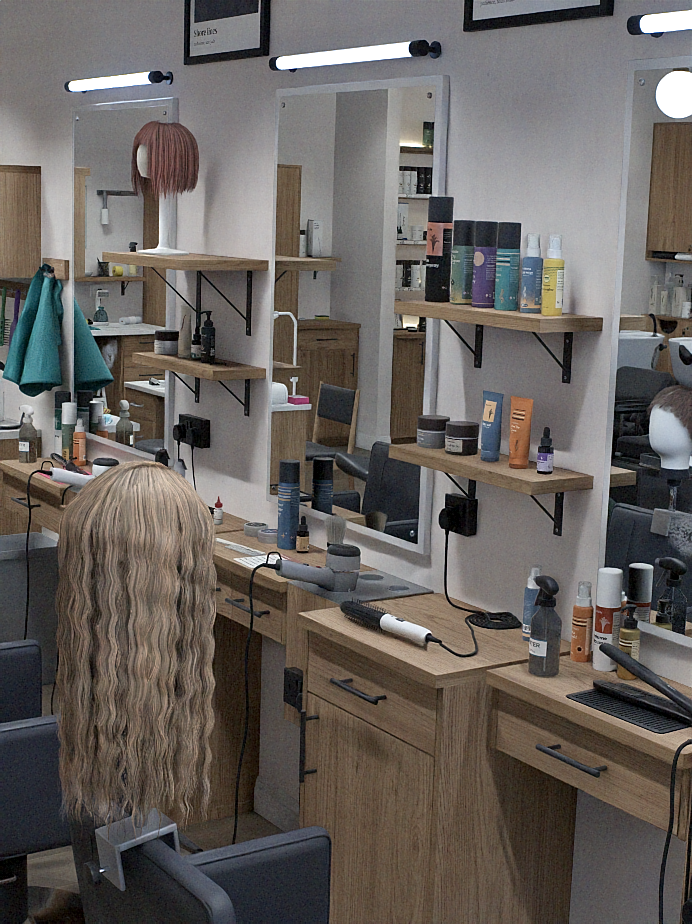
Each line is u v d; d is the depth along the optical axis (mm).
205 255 4422
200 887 2049
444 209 3389
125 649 2064
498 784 3159
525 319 3068
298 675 3649
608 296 3107
